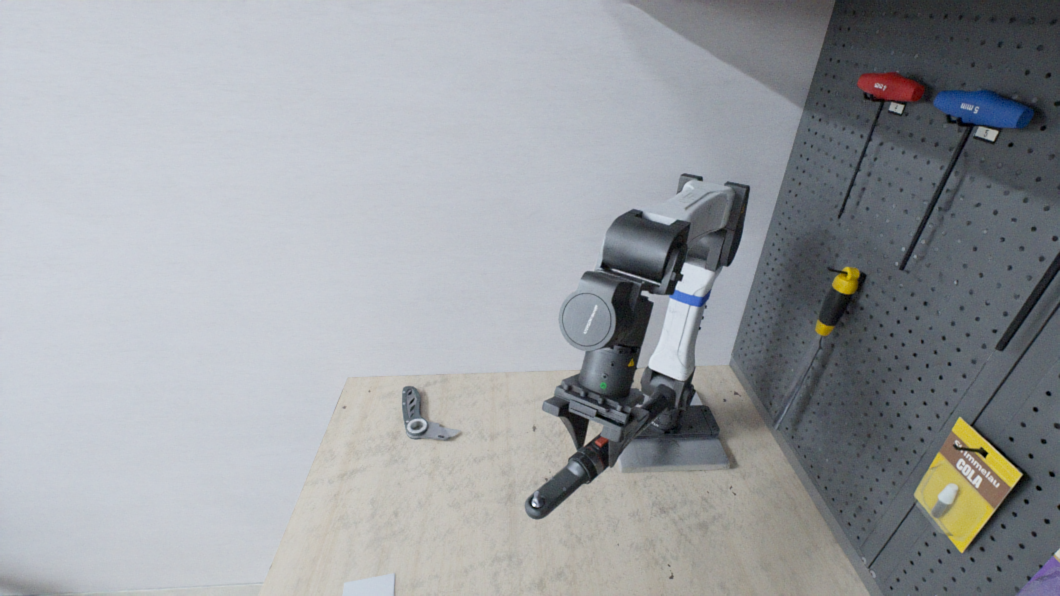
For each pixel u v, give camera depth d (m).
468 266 0.894
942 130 0.522
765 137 0.792
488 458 0.844
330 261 0.873
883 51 0.600
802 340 0.783
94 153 0.749
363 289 0.908
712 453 0.836
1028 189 0.437
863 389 0.649
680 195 0.586
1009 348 0.457
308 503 0.768
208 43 0.677
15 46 0.666
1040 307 0.429
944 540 0.532
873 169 0.621
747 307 0.962
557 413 0.492
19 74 0.685
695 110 0.762
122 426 1.067
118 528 1.265
